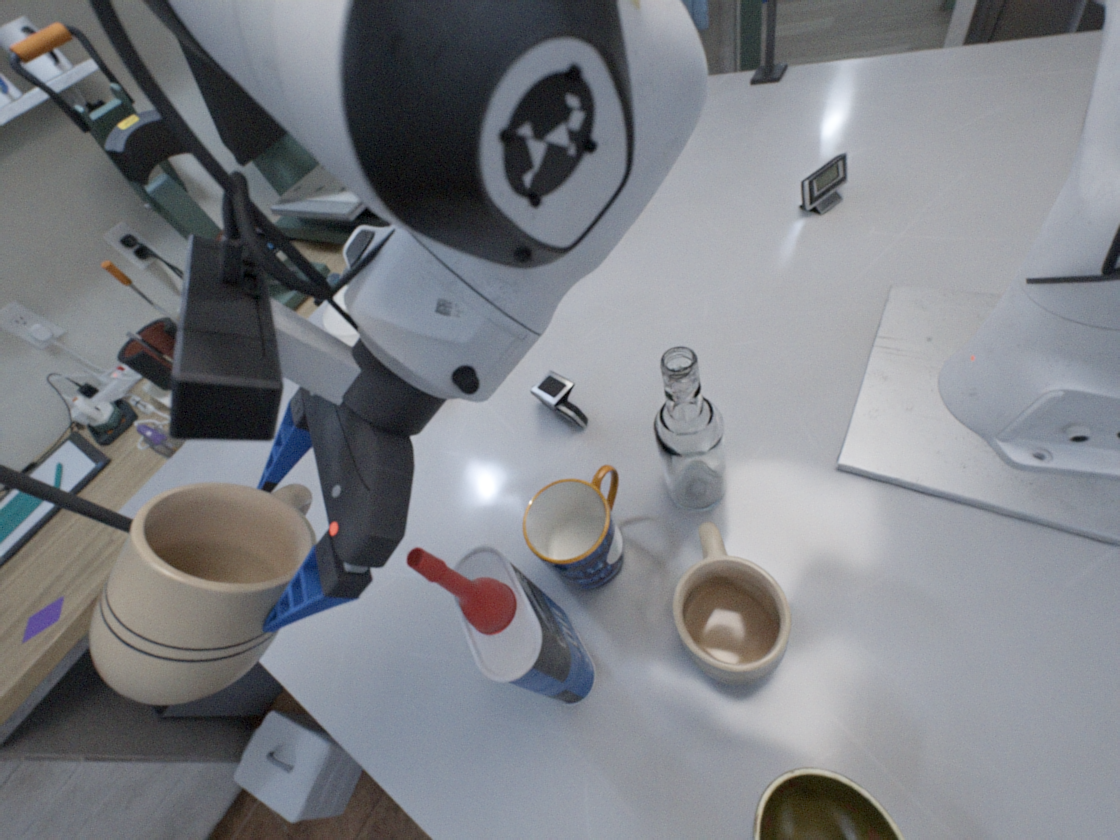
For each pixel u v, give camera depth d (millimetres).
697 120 204
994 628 380
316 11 99
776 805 344
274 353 171
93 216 1225
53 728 994
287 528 290
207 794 1211
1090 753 327
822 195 699
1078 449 415
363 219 1279
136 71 153
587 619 480
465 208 127
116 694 1225
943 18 2637
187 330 161
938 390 494
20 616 898
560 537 532
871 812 308
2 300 1136
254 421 162
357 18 95
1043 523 407
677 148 203
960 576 407
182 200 1206
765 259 698
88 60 1061
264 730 1270
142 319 1363
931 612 399
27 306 1172
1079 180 313
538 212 143
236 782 1213
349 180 127
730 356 616
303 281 199
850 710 378
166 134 1021
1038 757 333
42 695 894
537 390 600
